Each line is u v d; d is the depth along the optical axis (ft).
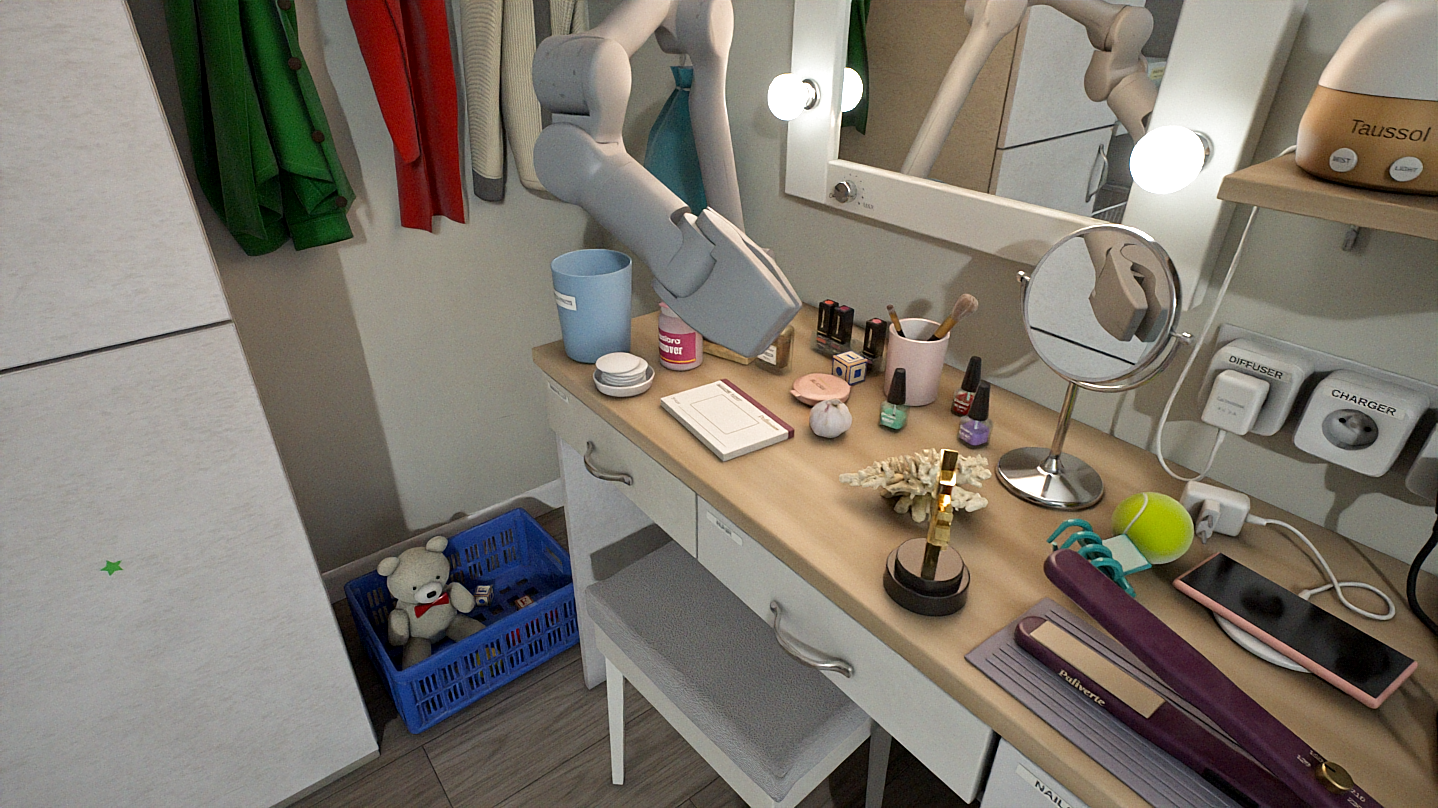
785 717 2.999
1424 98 1.578
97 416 2.796
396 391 5.313
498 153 4.753
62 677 3.083
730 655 3.272
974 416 2.855
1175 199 2.453
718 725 3.010
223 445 3.107
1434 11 1.563
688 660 3.249
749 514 2.560
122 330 2.737
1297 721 1.847
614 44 2.142
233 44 3.517
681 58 4.432
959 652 2.038
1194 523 2.478
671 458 2.872
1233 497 2.411
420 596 4.816
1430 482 2.111
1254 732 1.580
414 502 5.759
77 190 2.507
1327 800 1.489
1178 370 2.723
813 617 2.441
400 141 4.271
